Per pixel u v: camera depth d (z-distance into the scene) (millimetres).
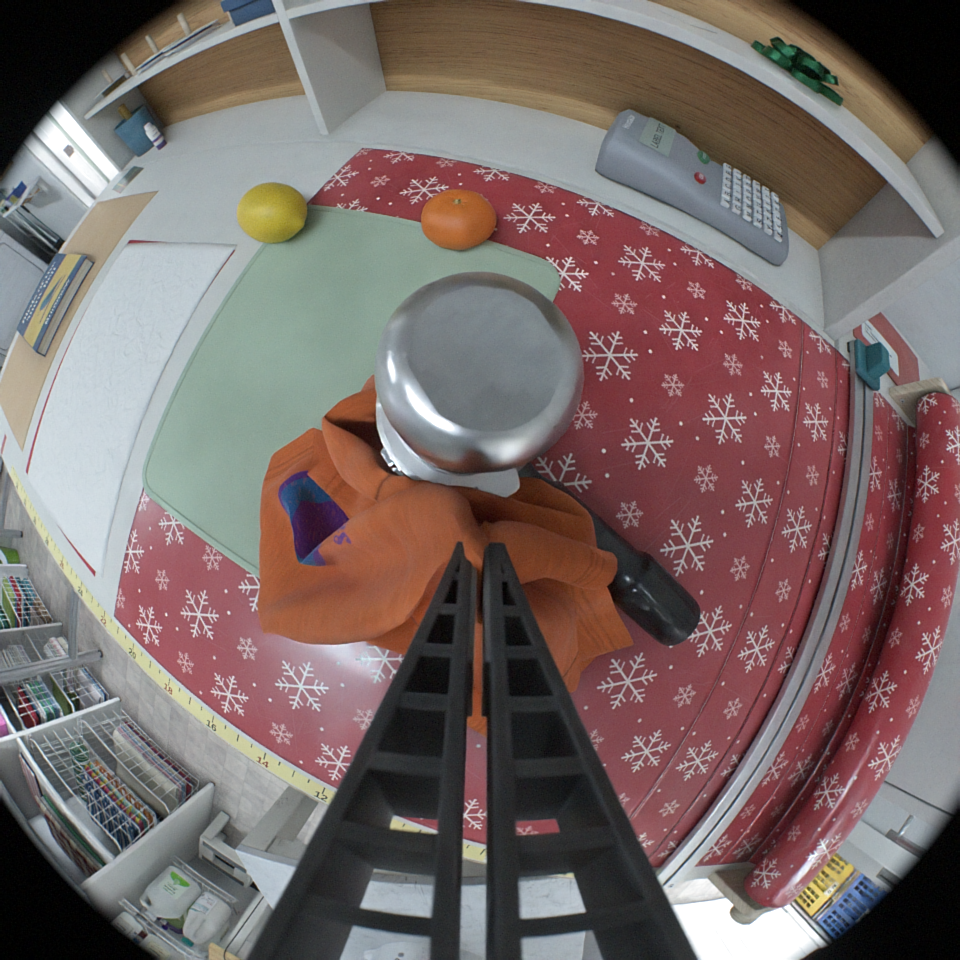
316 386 242
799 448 239
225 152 288
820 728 209
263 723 216
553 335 97
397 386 93
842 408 243
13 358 264
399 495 132
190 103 279
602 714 218
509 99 281
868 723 156
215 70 217
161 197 283
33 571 1087
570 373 98
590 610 196
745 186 233
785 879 119
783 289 257
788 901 101
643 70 184
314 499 214
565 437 239
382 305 249
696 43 90
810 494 234
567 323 101
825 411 243
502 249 255
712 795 205
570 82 233
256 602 227
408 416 94
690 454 238
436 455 99
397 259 254
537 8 144
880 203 142
